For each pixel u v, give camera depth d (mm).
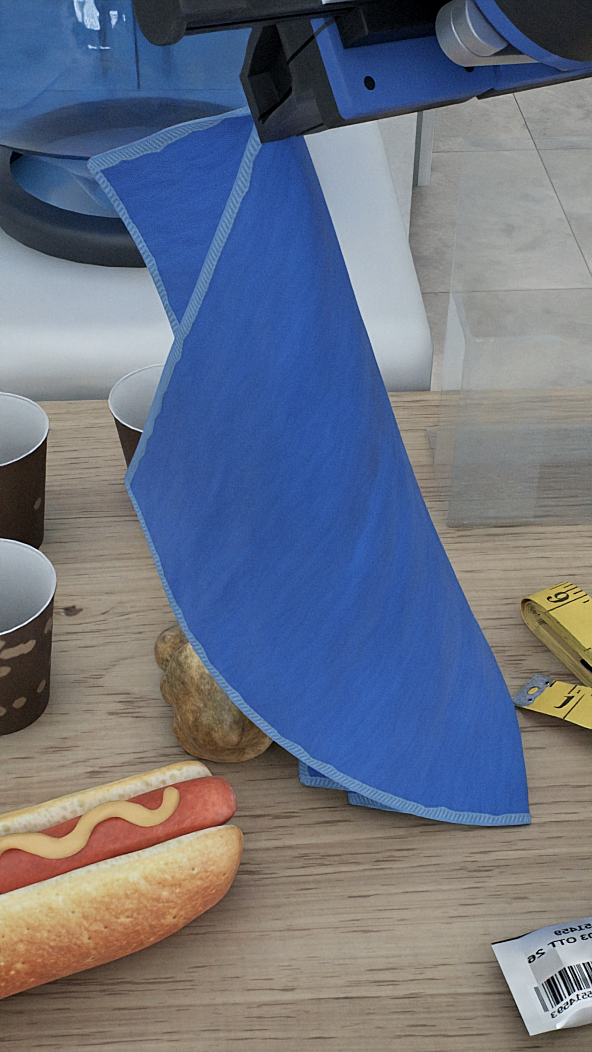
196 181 393
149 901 446
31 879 443
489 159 3078
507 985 462
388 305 734
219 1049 444
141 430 593
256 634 458
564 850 503
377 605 451
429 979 463
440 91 299
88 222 756
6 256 769
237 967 466
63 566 618
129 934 446
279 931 476
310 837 506
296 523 429
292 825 510
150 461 474
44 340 711
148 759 534
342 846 503
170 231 409
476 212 2890
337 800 519
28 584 543
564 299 2626
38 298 736
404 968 466
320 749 481
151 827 453
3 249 775
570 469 676
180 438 448
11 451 627
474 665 505
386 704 474
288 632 452
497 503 655
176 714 527
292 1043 446
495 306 2605
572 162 3068
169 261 416
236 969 465
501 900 487
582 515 649
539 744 541
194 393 432
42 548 628
